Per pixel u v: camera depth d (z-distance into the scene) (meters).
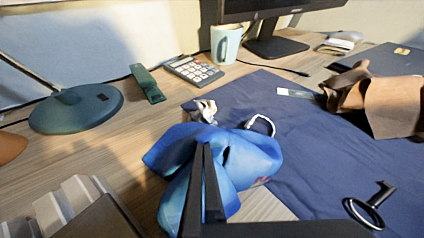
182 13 0.307
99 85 0.260
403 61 0.312
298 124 0.212
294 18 0.570
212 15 0.354
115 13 0.242
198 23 0.349
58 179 0.160
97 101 0.226
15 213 0.138
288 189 0.150
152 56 0.344
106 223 0.099
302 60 0.365
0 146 0.166
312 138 0.194
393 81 0.177
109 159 0.177
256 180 0.135
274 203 0.142
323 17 0.501
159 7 0.273
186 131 0.170
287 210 0.138
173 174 0.137
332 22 0.492
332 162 0.170
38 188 0.154
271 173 0.137
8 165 0.172
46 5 0.193
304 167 0.166
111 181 0.158
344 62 0.311
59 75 0.262
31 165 0.172
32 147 0.190
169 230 0.112
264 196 0.146
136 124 0.217
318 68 0.334
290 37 0.489
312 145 0.187
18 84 0.238
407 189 0.149
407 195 0.145
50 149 0.187
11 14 0.182
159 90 0.268
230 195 0.121
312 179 0.156
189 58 0.338
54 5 0.197
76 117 0.203
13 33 0.194
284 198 0.144
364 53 0.344
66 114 0.206
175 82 0.298
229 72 0.325
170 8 0.286
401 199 0.142
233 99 0.256
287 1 0.293
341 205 0.139
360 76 0.237
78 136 0.202
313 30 0.547
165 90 0.278
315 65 0.345
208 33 0.390
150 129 0.210
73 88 0.254
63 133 0.196
